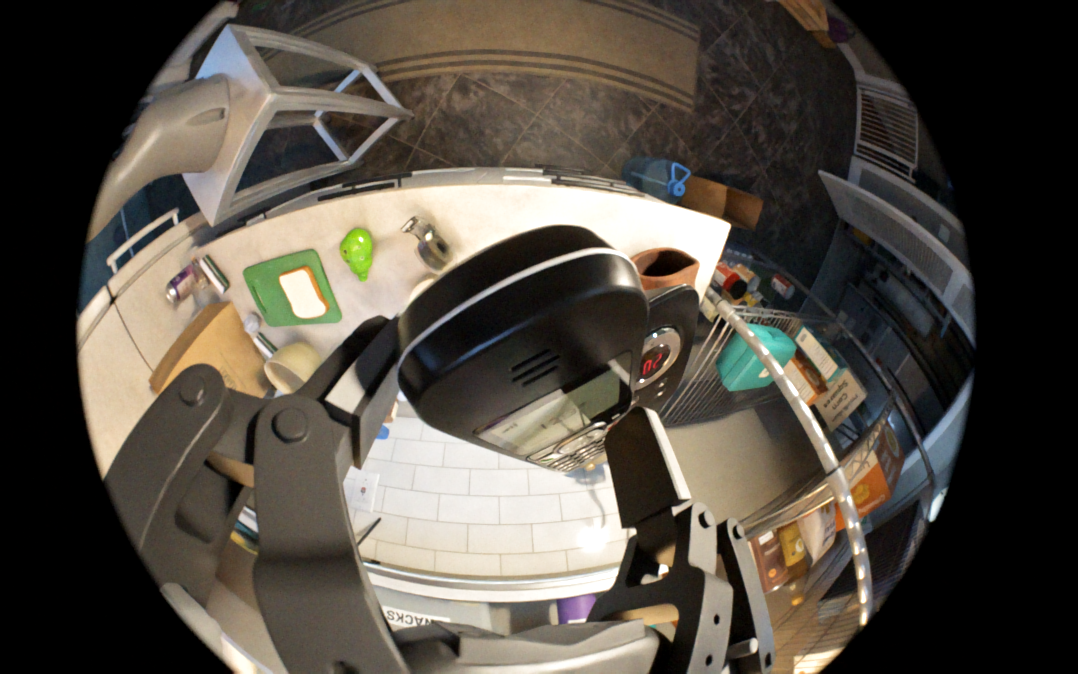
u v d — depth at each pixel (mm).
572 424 68
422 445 635
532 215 365
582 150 1008
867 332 1185
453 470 591
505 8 504
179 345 232
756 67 504
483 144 972
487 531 475
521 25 577
